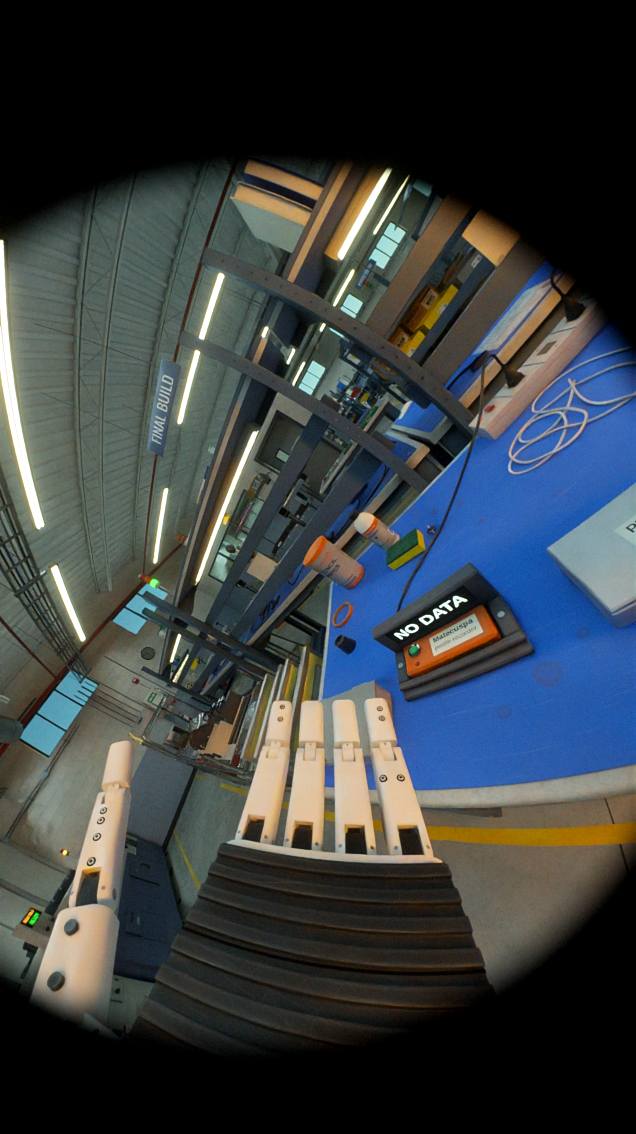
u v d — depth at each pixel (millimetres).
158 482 5721
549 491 241
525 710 186
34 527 2049
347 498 889
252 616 1606
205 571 6670
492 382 482
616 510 131
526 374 287
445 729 262
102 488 3327
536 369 264
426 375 492
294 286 421
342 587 816
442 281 1061
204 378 4605
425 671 321
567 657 167
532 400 299
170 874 2570
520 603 241
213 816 2564
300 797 86
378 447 679
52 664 4311
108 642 5181
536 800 137
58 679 3846
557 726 151
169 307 2486
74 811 3129
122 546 5869
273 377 614
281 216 326
